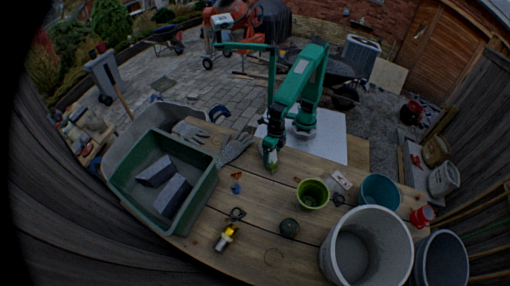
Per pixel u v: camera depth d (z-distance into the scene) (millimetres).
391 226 470
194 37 3828
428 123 2856
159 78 2236
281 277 504
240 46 673
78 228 126
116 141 793
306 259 555
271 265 522
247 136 822
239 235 559
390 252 473
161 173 551
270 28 2811
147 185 542
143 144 544
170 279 284
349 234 628
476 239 982
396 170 1968
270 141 603
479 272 798
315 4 3632
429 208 669
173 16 4214
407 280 417
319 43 576
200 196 528
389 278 393
